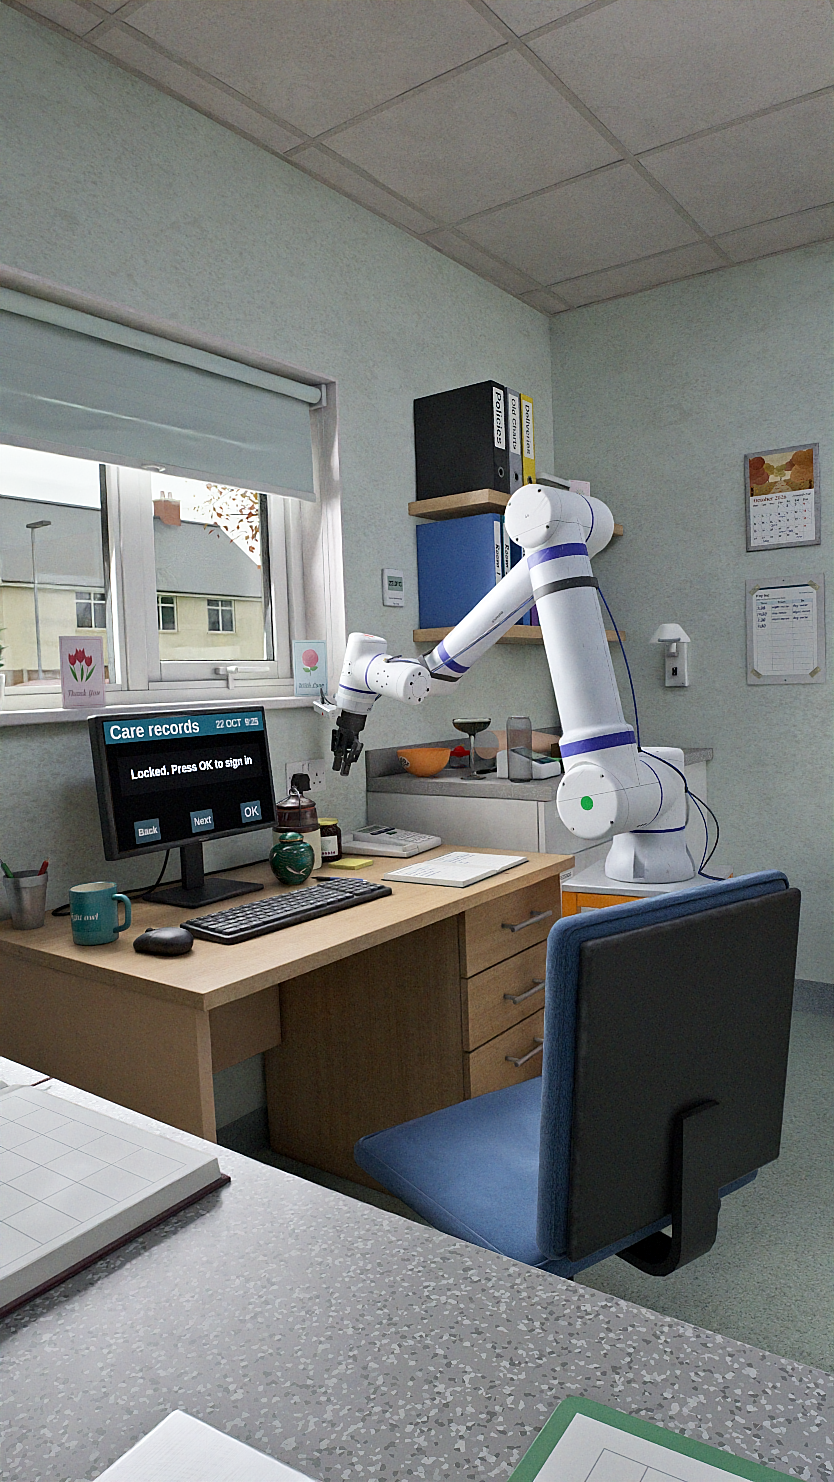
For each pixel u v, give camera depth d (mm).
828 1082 2599
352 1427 331
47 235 1852
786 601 3102
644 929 1081
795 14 1879
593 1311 391
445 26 1902
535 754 2573
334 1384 353
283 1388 352
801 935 3158
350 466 2620
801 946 3160
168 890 1962
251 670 2473
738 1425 324
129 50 1929
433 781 2544
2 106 1764
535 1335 377
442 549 2810
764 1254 1831
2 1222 446
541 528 1935
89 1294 412
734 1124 1224
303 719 2476
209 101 2126
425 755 2607
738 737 3239
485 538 2715
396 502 2791
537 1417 333
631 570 3428
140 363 2139
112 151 1971
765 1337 1592
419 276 2874
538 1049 2104
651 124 2284
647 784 1938
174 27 1867
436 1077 2008
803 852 3135
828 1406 330
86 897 1580
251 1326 389
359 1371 360
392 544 2777
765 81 2110
